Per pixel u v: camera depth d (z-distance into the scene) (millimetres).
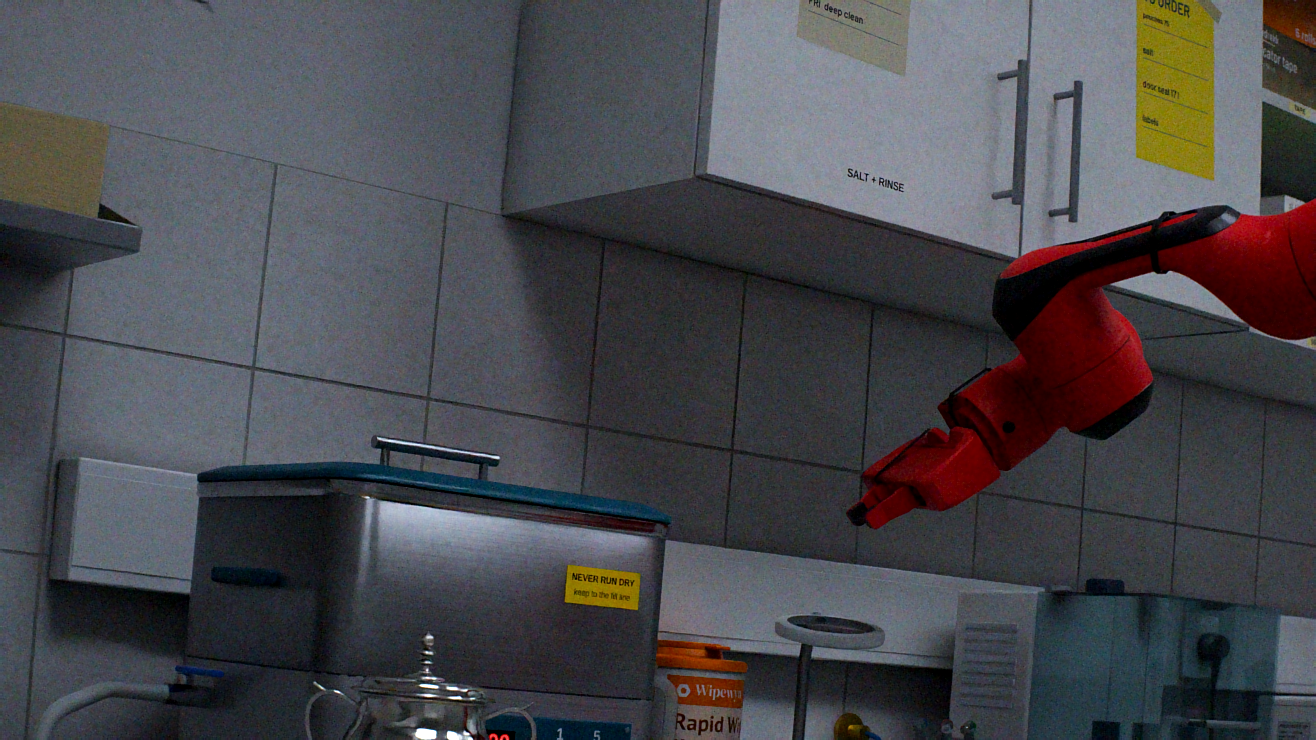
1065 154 2341
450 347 2216
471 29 2263
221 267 2056
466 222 2237
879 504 2049
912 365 2630
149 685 1736
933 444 2100
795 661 2484
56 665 1921
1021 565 2733
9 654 1893
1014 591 2466
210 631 1786
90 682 1942
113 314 1981
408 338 2185
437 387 2203
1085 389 1996
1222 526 3005
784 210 2138
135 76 2016
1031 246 2295
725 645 2358
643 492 2360
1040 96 2321
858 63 2150
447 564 1702
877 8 2172
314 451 2109
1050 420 2079
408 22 2214
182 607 2007
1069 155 2345
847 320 2566
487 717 1578
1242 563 3032
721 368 2440
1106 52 2398
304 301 2111
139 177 2005
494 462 1894
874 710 2558
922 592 2550
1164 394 2936
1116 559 2852
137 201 2003
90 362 1963
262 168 2090
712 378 2431
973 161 2246
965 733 2277
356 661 1647
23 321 1922
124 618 1969
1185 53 2492
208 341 2043
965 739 2288
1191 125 2489
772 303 2493
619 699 1799
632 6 2147
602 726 1782
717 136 2029
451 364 2215
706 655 2243
